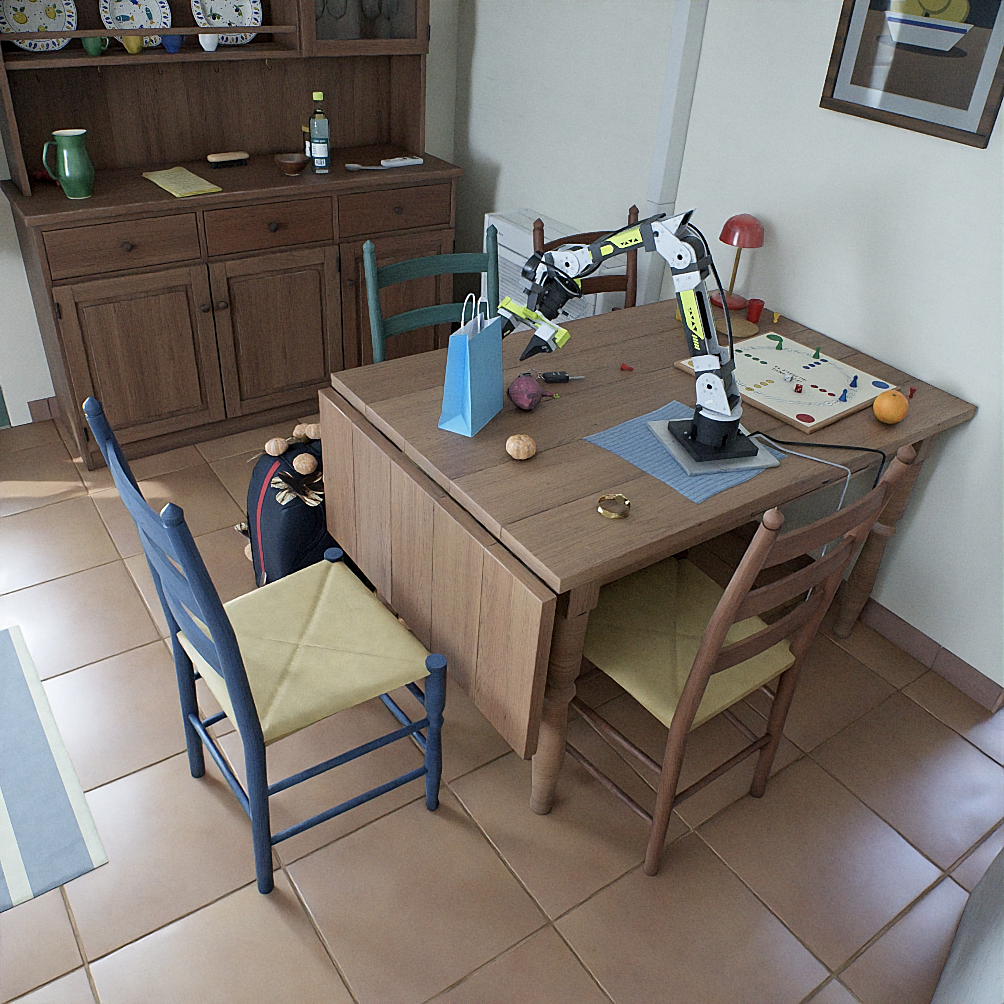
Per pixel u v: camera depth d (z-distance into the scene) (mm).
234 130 3051
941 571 2294
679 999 1604
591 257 1727
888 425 1952
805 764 2092
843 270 2283
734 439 1776
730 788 2020
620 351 2183
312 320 3117
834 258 2295
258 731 1472
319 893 1734
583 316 2915
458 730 2112
